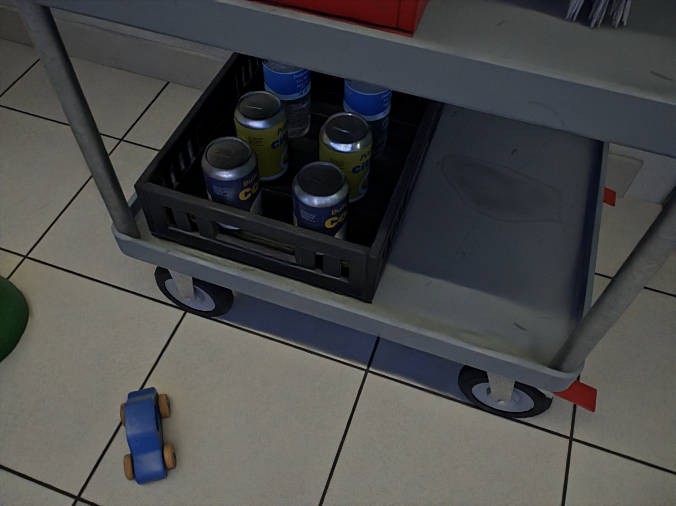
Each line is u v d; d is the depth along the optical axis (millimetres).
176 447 811
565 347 624
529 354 684
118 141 1156
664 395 871
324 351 901
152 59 1227
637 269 489
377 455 811
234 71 838
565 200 824
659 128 374
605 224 1060
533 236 786
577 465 809
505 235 786
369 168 762
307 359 893
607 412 854
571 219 804
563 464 809
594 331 571
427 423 839
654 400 866
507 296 730
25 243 1008
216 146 696
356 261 655
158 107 1216
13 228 1026
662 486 795
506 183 841
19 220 1036
